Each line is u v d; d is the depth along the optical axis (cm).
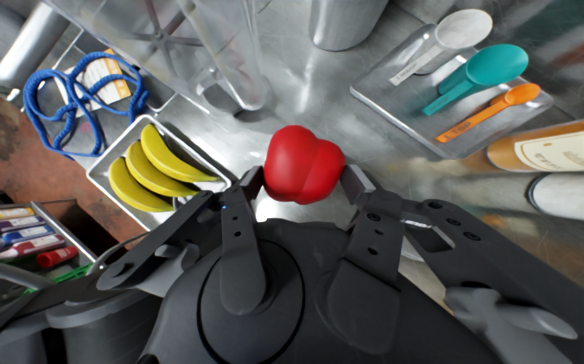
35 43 23.7
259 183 10.3
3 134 148.4
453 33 13.6
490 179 16.0
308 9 17.3
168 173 18.2
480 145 15.1
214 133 20.4
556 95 14.1
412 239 5.7
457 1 13.3
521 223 15.9
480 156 16.0
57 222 116.0
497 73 13.7
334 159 8.4
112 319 6.5
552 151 11.8
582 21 10.6
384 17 16.3
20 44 23.3
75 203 141.5
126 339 6.8
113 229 137.1
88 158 24.0
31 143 143.7
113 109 21.8
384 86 16.6
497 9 12.4
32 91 24.1
